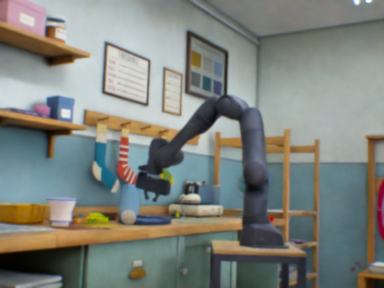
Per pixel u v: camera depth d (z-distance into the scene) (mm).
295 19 4131
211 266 2442
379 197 3784
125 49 2985
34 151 2418
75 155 2647
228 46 4133
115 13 2936
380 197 3782
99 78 2812
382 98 4001
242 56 4351
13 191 2311
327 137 4206
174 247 2247
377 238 3928
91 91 2756
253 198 2249
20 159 2347
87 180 2721
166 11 3380
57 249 1848
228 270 2693
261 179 2200
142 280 2047
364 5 3779
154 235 2099
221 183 4000
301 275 2071
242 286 3427
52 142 2475
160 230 2135
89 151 2737
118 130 2926
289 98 4413
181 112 3492
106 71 2840
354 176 4062
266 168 2230
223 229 2610
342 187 4104
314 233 4008
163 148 2403
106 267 1864
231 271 2708
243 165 2247
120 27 2972
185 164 3554
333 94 4211
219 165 3785
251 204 2247
